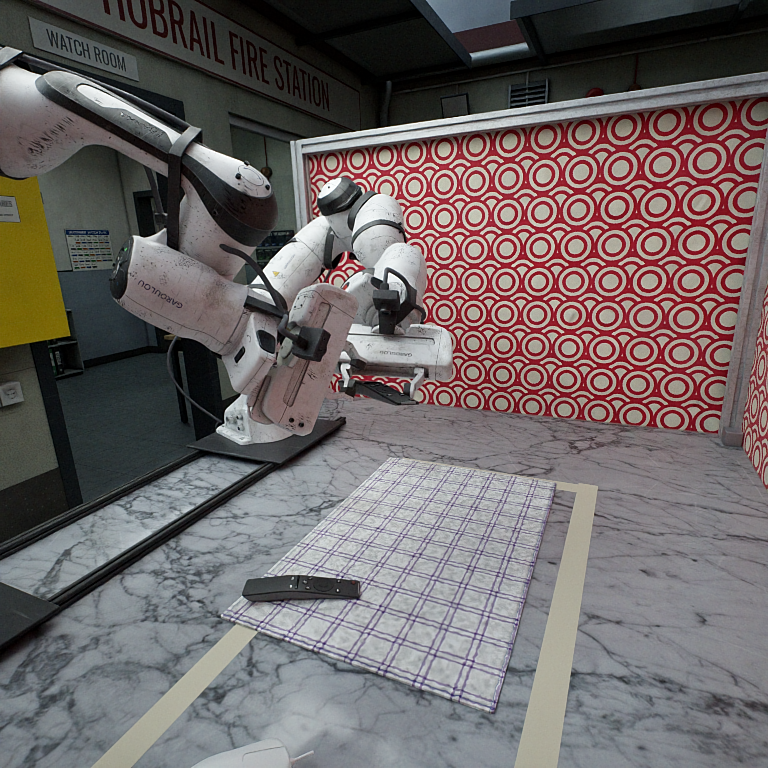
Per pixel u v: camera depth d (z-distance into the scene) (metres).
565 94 4.297
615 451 1.208
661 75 3.995
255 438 1.267
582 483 1.054
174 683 0.599
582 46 4.008
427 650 0.629
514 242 1.371
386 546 0.851
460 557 0.814
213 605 0.729
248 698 0.575
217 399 3.224
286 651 0.640
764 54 3.713
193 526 0.943
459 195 1.399
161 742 0.527
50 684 0.604
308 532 0.909
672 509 0.941
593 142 1.231
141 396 4.992
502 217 1.367
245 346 0.560
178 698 0.578
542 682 0.582
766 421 1.039
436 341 0.736
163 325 0.547
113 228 6.567
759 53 3.723
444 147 1.382
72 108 0.493
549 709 0.548
